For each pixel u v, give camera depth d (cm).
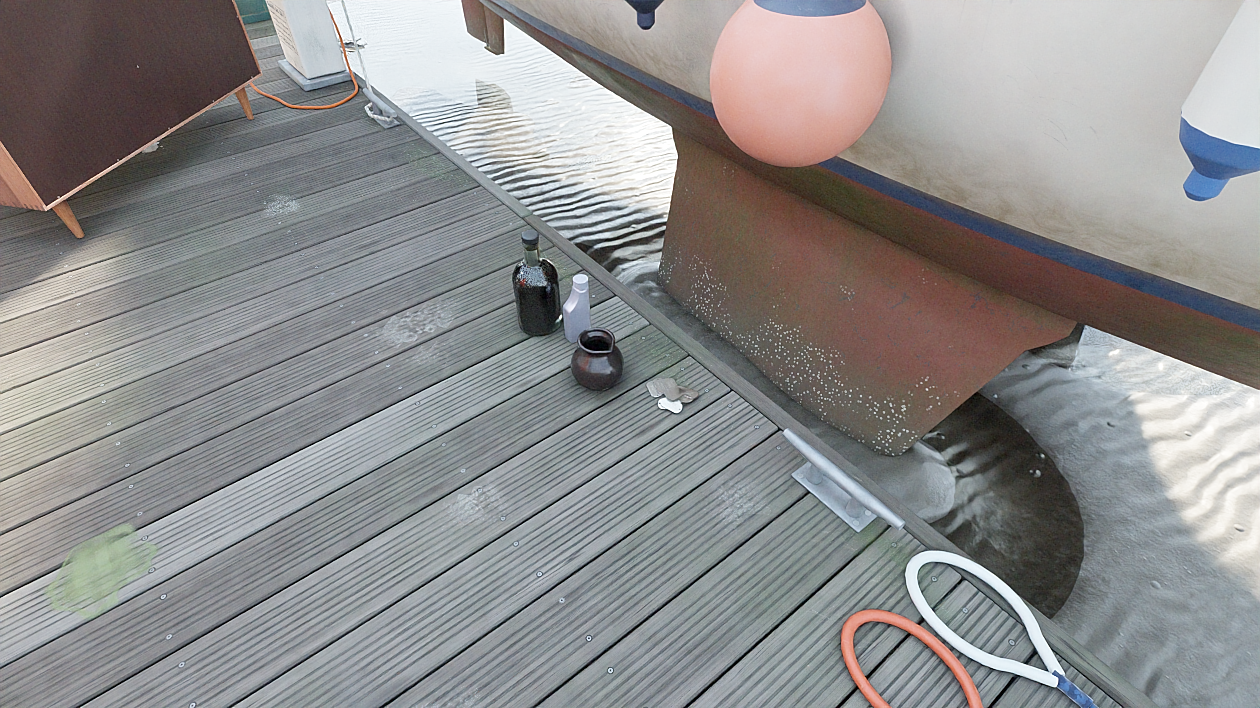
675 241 311.1
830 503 130.1
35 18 172.8
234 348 163.3
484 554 122.9
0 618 114.3
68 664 108.7
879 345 241.7
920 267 221.5
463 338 165.7
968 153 135.3
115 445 141.5
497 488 133.4
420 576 119.8
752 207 272.9
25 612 115.1
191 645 110.9
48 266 187.9
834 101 115.3
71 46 182.6
